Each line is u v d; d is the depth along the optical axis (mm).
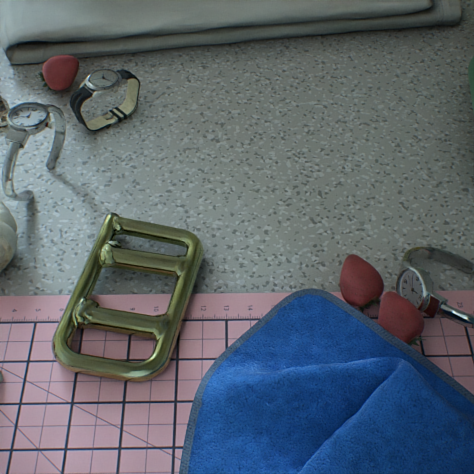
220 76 617
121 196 529
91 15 623
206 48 642
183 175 543
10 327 453
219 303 465
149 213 518
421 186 536
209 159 553
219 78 615
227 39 641
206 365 436
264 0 640
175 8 630
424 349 444
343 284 451
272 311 456
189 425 409
